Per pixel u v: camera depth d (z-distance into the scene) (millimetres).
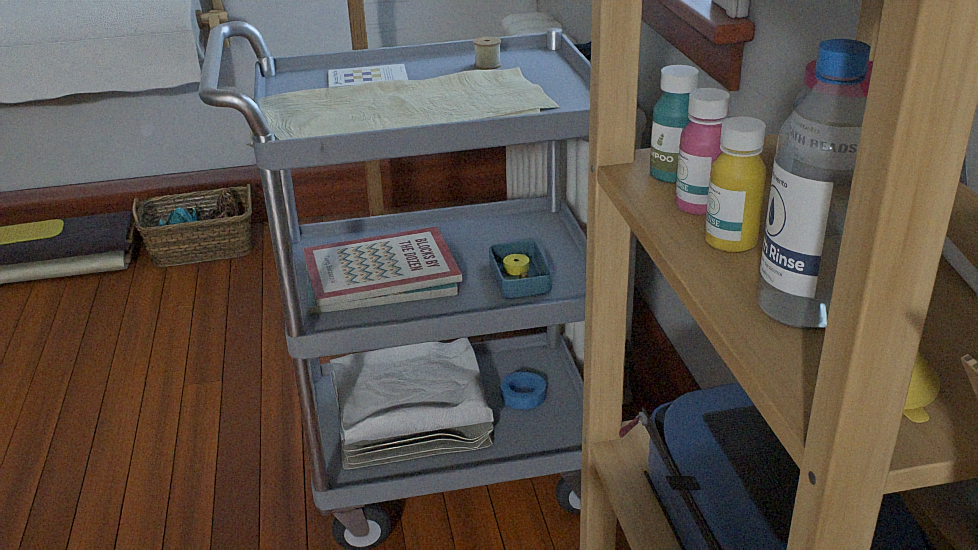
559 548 1635
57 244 2441
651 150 919
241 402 2013
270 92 1443
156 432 1938
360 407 1624
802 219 655
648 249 834
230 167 2643
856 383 524
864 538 592
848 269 507
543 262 1517
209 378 2090
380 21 2524
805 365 661
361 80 1465
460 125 1255
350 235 1678
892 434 550
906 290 497
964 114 450
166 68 2232
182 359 2155
